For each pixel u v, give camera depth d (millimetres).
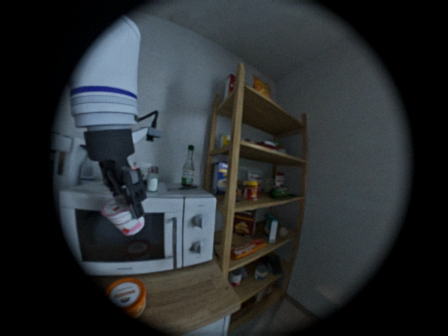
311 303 544
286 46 754
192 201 328
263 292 726
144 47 511
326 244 622
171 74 624
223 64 843
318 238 681
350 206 550
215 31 692
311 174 820
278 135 1092
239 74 476
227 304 199
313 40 632
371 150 480
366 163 501
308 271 666
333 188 664
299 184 899
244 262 469
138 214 162
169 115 629
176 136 653
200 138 736
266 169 1082
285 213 973
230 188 433
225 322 223
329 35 544
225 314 182
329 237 618
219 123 815
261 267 674
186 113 686
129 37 92
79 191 179
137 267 226
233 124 465
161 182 546
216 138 800
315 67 797
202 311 173
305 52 763
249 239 679
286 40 699
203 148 747
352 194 553
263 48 817
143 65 525
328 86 713
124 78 109
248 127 969
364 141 516
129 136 149
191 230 321
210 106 778
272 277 635
